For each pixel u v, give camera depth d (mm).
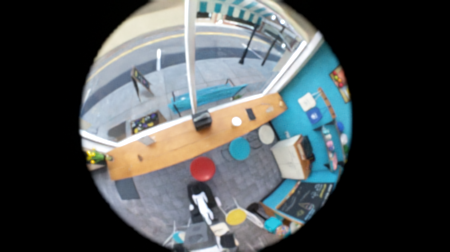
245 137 2022
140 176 1268
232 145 1239
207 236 287
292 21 262
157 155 786
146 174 1326
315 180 820
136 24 134
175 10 169
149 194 1152
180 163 1583
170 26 235
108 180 883
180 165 1567
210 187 1479
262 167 1783
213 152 1782
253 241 802
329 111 712
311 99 991
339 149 529
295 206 676
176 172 1494
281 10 193
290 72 1079
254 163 1800
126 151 703
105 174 909
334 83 492
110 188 808
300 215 438
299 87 1182
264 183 1621
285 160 1516
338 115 551
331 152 693
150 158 755
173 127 938
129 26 119
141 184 1197
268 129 1443
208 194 1282
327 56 415
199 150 890
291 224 571
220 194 1441
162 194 1232
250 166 1762
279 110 1319
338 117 556
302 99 1174
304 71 951
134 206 878
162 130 902
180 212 1129
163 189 1286
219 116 1082
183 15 208
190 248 180
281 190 1343
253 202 1404
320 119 905
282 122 1856
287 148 1428
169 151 830
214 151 1794
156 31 221
